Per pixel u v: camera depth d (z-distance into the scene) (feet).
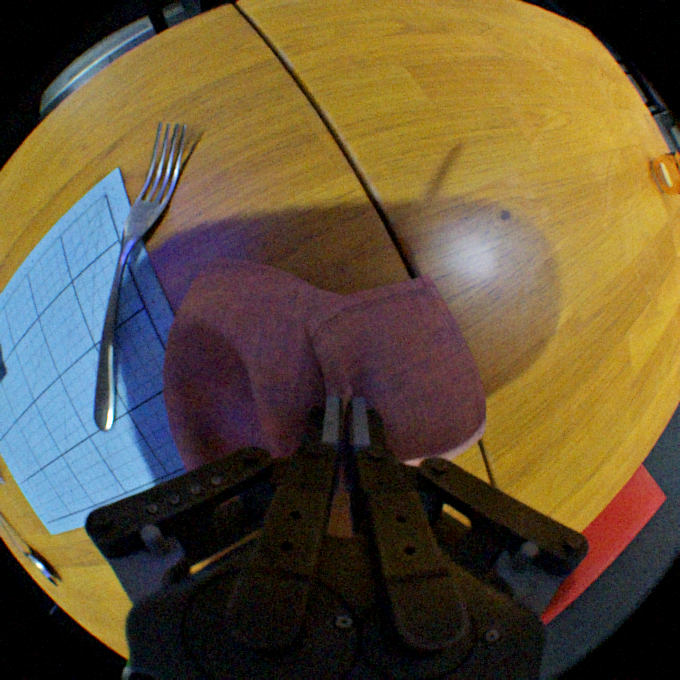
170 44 0.446
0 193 0.410
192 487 0.217
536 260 0.619
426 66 0.538
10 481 0.505
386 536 0.174
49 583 0.551
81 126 0.447
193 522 0.201
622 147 0.634
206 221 0.534
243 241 0.547
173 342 0.475
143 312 0.529
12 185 0.421
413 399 0.440
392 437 0.429
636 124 0.642
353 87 0.530
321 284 0.572
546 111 0.585
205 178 0.522
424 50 0.531
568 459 0.703
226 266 0.520
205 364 0.518
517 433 0.660
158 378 0.546
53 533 0.537
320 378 0.443
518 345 0.634
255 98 0.510
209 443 0.534
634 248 0.670
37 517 0.531
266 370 0.420
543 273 0.625
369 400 0.439
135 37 2.169
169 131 0.448
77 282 0.500
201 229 0.534
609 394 0.703
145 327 0.533
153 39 0.430
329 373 0.411
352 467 0.310
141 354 0.537
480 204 0.590
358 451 0.295
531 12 0.526
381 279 0.583
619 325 0.682
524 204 0.602
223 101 0.502
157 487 0.207
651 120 0.663
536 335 0.638
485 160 0.581
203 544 0.211
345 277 0.575
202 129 0.506
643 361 0.724
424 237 0.584
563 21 0.541
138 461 0.556
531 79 0.568
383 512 0.196
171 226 0.525
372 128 0.547
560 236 0.623
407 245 0.582
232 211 0.538
